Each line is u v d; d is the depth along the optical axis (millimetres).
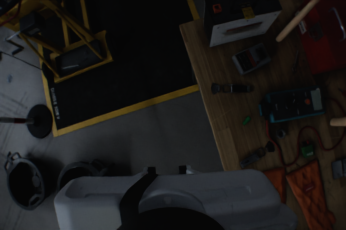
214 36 626
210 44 688
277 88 682
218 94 701
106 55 1536
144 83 1611
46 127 1654
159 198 147
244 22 569
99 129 1630
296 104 632
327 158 648
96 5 1700
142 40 1634
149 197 147
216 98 701
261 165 673
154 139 1581
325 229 624
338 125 605
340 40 521
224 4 556
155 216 104
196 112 1562
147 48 1625
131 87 1619
